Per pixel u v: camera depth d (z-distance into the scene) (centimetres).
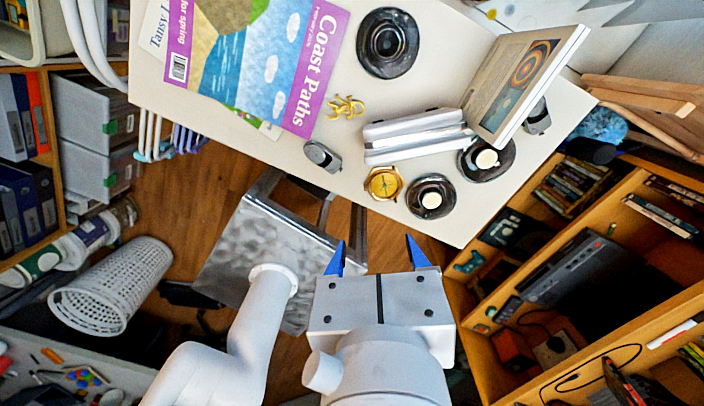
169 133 150.0
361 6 42.3
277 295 61.2
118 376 148.8
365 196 59.7
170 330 248.0
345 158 55.4
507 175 55.2
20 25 86.4
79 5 46.6
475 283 132.4
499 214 114.4
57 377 153.9
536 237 114.9
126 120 122.7
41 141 103.8
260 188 64.8
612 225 81.0
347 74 47.4
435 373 14.9
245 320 53.9
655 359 64.9
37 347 138.1
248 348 49.7
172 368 41.1
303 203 168.3
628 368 67.4
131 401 164.3
